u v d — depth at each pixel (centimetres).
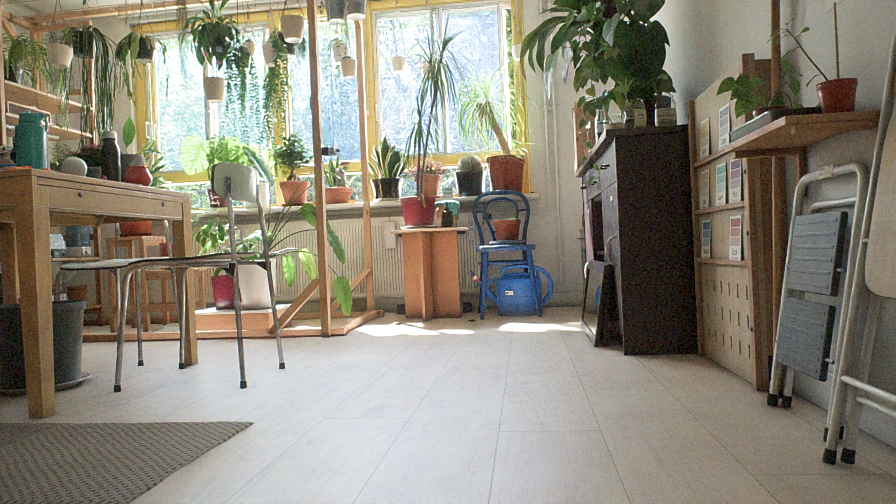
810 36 159.0
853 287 120.5
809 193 163.8
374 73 478.3
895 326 127.5
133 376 248.5
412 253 418.3
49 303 189.9
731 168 197.2
